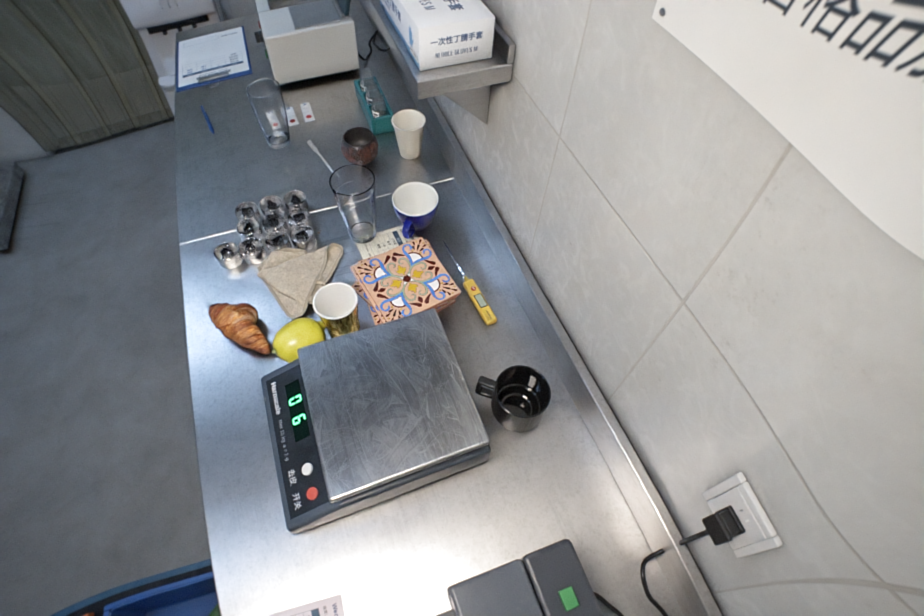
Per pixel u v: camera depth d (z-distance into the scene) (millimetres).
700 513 607
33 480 1545
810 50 311
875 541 375
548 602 573
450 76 727
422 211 1059
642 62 484
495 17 762
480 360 882
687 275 515
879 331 324
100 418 1675
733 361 484
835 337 360
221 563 692
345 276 981
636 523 736
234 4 2239
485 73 744
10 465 1572
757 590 525
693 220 484
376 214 1076
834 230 337
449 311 939
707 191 455
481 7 714
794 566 461
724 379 504
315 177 1135
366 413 718
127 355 1816
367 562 701
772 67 340
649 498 681
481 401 839
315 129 1230
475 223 1068
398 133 1113
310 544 712
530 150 780
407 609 669
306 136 1214
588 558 709
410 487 724
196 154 1173
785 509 457
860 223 317
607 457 773
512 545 717
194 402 828
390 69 1382
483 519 736
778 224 387
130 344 1843
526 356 889
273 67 1265
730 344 482
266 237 994
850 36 291
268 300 945
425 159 1178
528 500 752
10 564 1420
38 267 2040
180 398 1729
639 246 580
